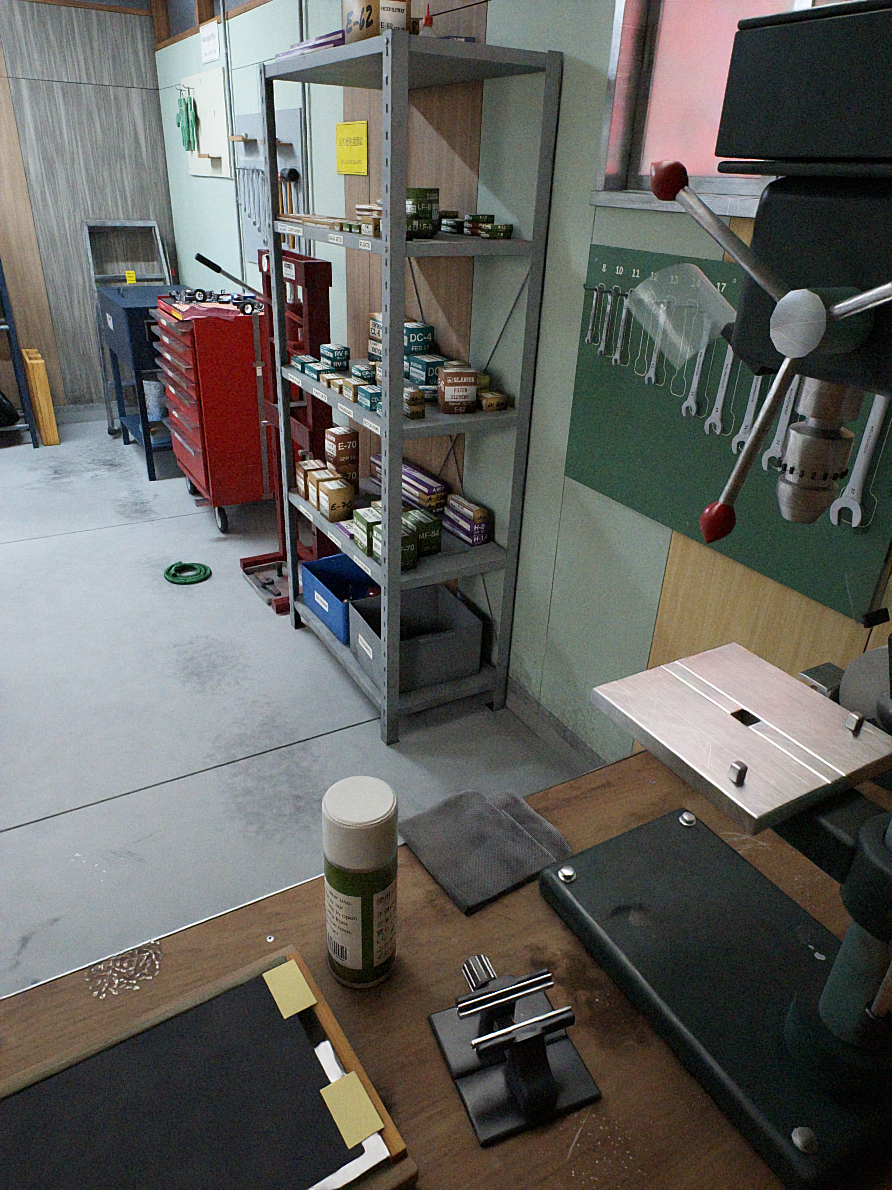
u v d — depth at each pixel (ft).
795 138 1.495
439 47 5.472
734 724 2.192
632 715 2.212
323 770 7.642
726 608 5.660
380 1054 2.242
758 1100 2.054
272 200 7.867
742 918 2.564
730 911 2.587
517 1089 2.092
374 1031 2.302
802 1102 2.053
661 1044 2.299
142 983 2.409
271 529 12.701
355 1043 2.268
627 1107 2.138
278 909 2.668
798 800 1.936
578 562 7.045
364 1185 1.895
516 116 6.559
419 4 7.433
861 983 1.974
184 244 16.341
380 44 5.447
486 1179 1.972
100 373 17.301
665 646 6.287
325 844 2.224
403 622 8.971
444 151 7.562
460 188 7.457
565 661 7.526
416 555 7.452
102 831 6.841
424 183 7.980
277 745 7.948
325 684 8.923
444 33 7.186
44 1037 2.250
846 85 1.395
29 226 15.567
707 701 2.285
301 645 9.636
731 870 2.742
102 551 11.756
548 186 6.300
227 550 11.945
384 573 7.174
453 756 7.897
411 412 6.824
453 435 8.484
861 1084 2.034
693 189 5.404
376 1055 2.239
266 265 9.443
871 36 1.343
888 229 1.452
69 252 16.078
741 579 5.489
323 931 2.598
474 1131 2.060
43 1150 1.905
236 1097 2.030
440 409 7.157
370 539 7.633
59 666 9.046
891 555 4.516
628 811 3.146
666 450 5.800
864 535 4.591
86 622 9.930
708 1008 2.278
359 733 8.166
